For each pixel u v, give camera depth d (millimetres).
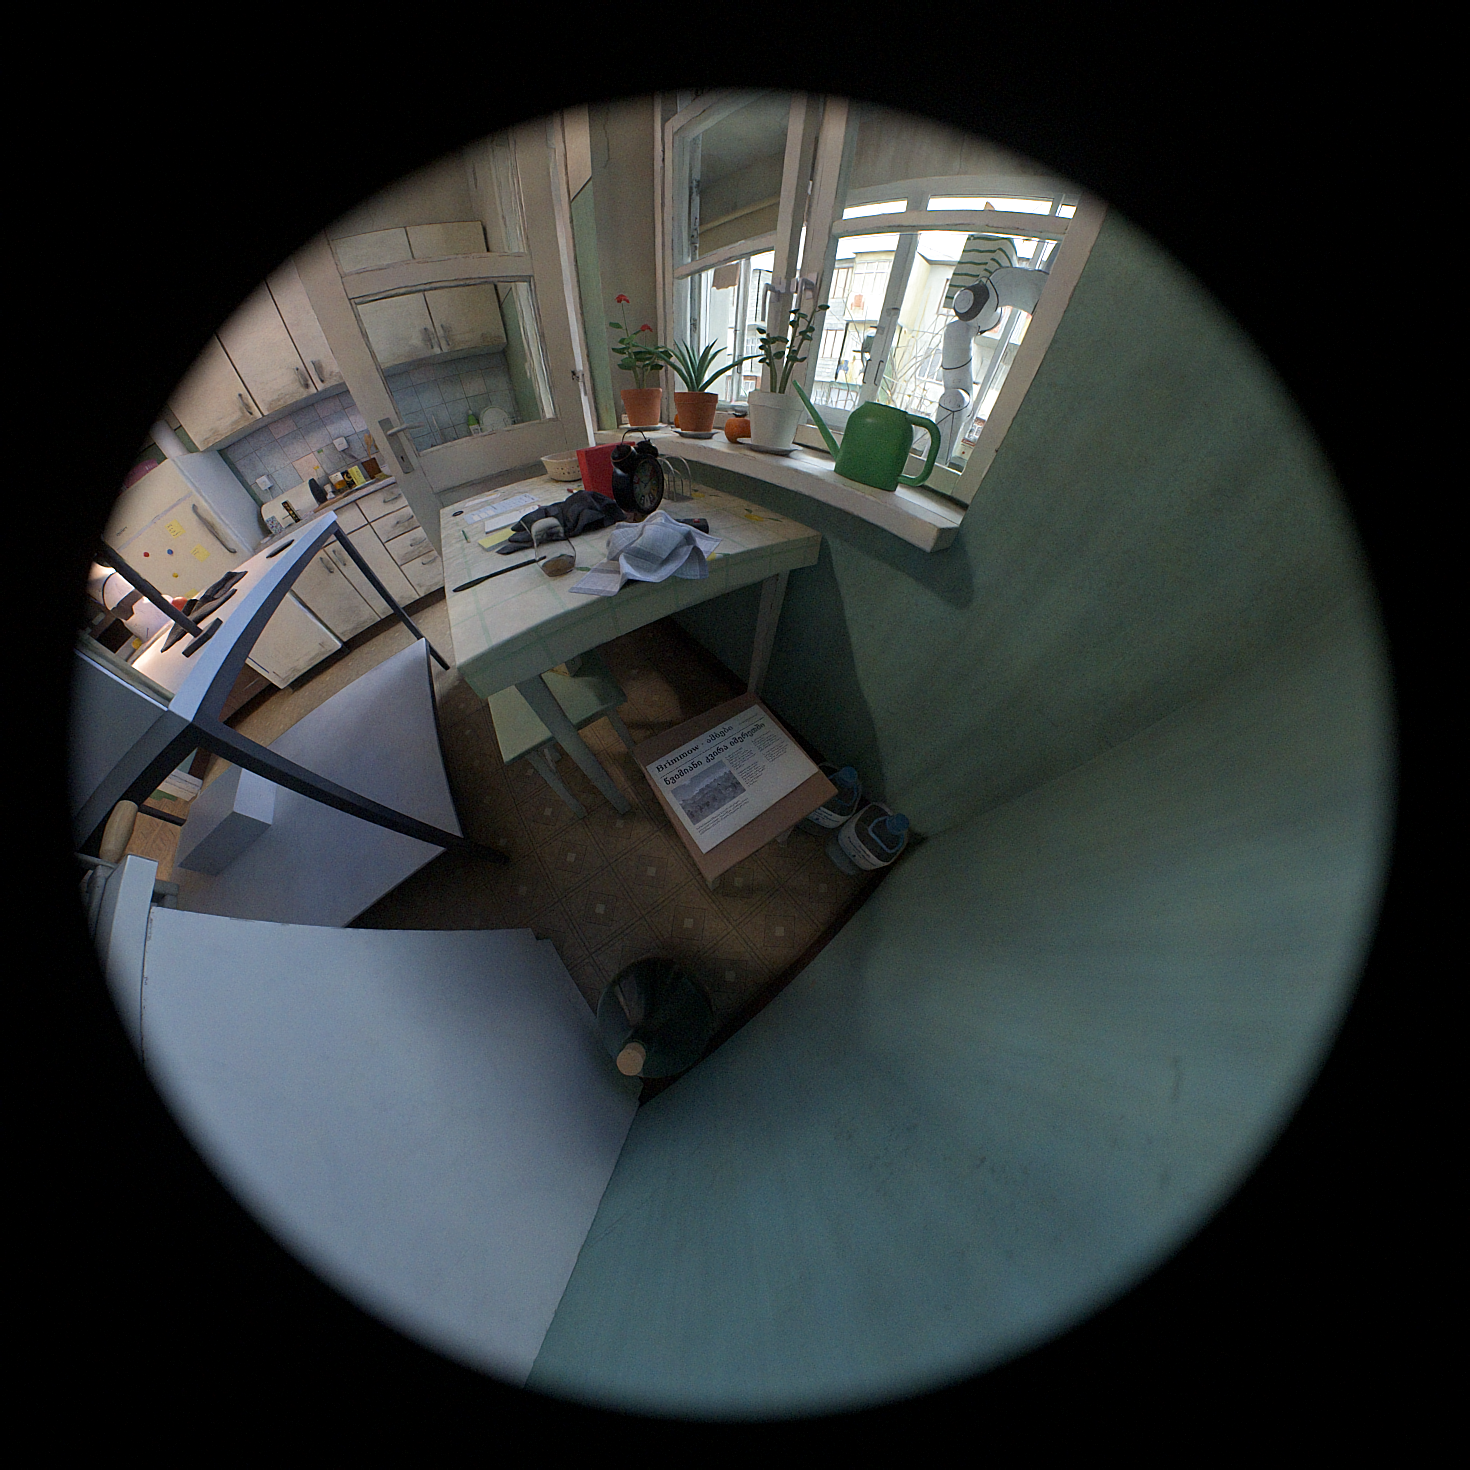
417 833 502
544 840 884
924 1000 291
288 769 242
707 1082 441
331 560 906
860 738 810
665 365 654
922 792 718
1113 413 126
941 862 583
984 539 330
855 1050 297
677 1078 524
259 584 230
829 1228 105
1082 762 360
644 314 505
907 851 831
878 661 625
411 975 282
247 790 477
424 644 1028
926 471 335
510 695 638
